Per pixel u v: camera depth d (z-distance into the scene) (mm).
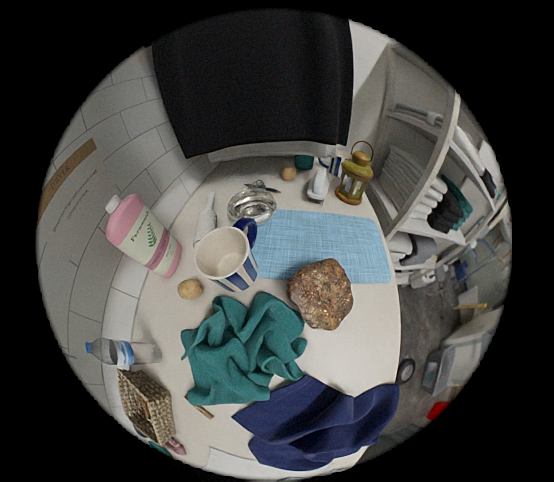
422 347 516
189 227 345
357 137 399
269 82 128
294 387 129
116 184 141
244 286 225
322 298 181
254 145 345
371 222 308
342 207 345
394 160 336
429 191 231
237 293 239
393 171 367
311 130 223
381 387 94
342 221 314
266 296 196
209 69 84
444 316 570
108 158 93
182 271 269
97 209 105
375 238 280
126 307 178
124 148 124
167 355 158
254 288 243
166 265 239
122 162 137
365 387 109
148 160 214
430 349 445
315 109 175
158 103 138
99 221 115
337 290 191
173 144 280
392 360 126
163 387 106
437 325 564
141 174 208
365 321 187
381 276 227
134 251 158
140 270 244
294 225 315
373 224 304
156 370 129
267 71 105
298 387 129
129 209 136
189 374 143
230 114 194
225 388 126
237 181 453
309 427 61
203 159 459
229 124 216
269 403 116
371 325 180
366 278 230
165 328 193
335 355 162
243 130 230
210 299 233
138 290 230
